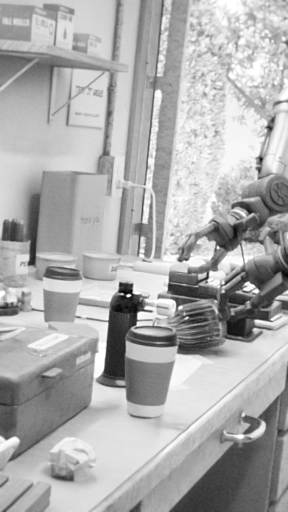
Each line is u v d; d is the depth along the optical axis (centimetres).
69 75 249.2
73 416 120.5
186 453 119.0
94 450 108.7
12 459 103.4
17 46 198.2
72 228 230.2
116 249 298.1
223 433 141.3
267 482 194.5
